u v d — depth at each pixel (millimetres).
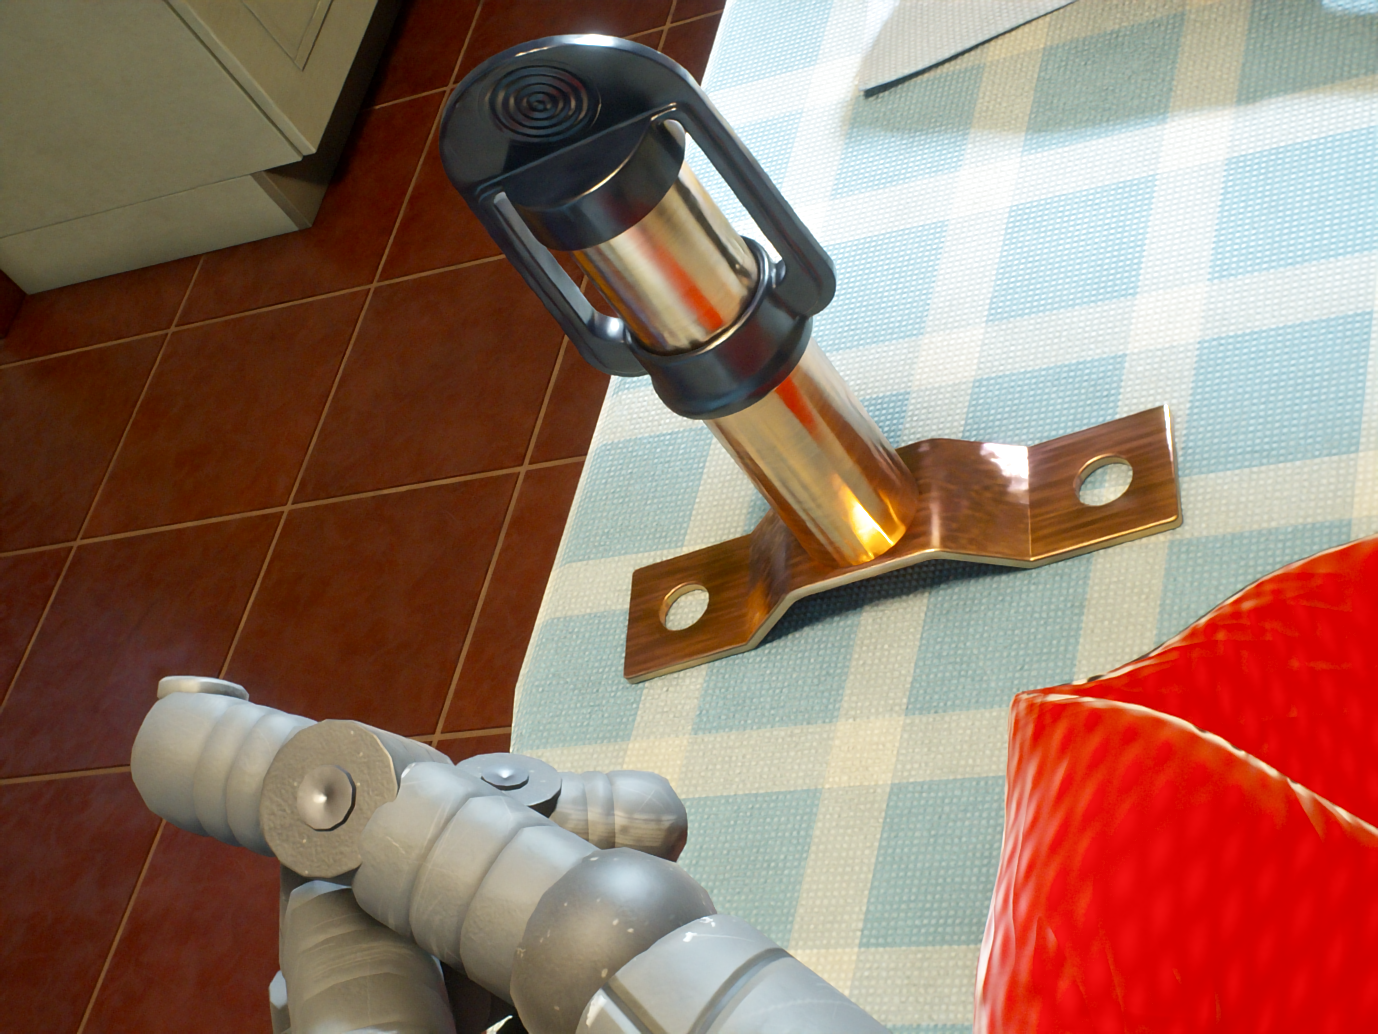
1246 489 422
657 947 198
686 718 458
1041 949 355
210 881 1878
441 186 2296
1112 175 486
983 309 482
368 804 214
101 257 2493
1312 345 433
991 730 419
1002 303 481
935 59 534
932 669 434
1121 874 355
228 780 221
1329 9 483
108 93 2280
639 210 376
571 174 378
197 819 225
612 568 493
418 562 1979
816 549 440
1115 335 460
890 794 422
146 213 2415
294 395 2215
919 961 398
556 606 495
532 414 2018
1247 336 443
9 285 2564
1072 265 477
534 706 481
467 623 1902
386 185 2347
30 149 2376
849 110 543
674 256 387
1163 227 470
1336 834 357
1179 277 460
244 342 2311
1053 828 365
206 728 224
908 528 439
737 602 465
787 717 445
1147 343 454
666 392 410
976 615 436
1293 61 479
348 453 2119
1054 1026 349
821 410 417
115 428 2337
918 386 479
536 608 1871
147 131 2311
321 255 2333
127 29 2202
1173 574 419
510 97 372
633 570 490
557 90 372
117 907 1916
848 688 441
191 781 223
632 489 505
